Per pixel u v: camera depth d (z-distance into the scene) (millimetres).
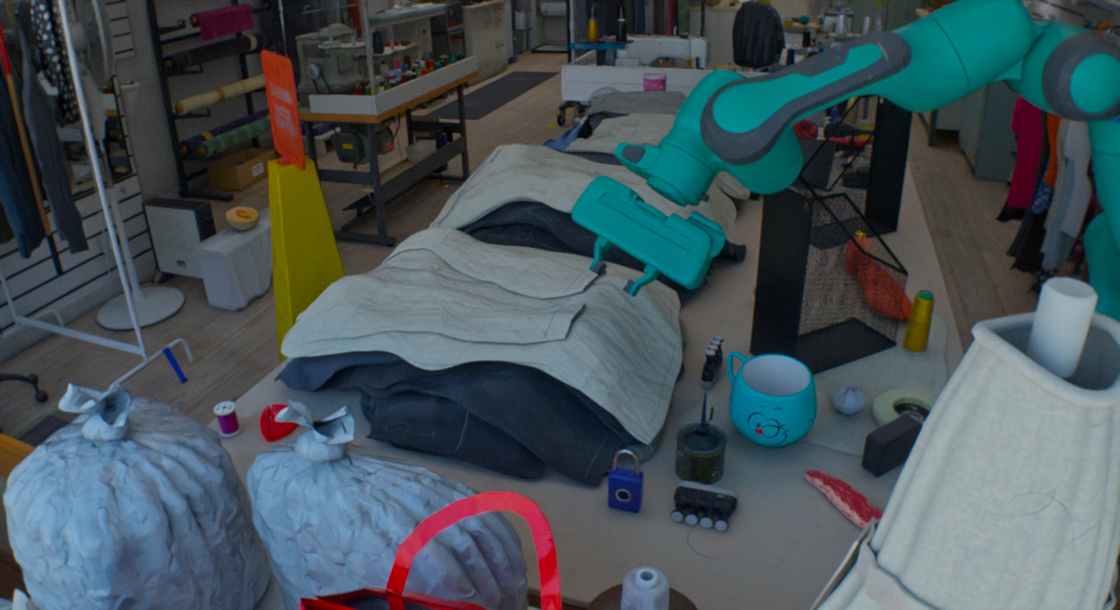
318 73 3790
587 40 3632
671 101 2215
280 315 1938
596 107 2251
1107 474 301
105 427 735
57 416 1728
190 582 732
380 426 1107
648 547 904
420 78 4003
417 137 5068
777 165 902
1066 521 308
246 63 5369
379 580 688
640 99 2239
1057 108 788
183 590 722
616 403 1029
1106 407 294
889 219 1741
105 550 665
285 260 1800
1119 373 302
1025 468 311
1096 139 854
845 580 420
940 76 826
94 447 742
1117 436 300
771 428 1013
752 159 870
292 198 1773
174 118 4754
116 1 4271
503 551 709
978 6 812
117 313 3323
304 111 3827
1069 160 2554
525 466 1035
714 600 819
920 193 4384
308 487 708
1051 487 306
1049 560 314
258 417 1194
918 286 1495
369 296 1192
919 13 5968
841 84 826
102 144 3110
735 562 869
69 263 3312
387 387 1119
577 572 874
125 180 3577
